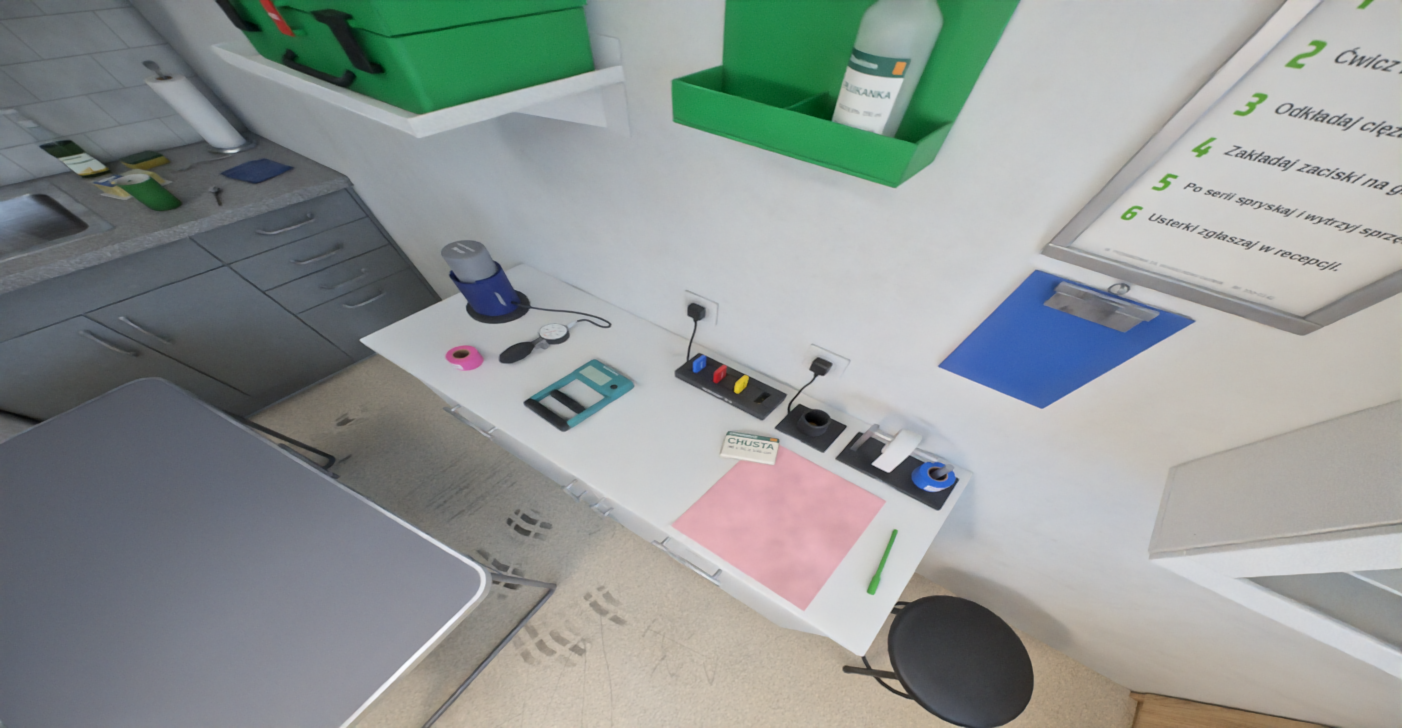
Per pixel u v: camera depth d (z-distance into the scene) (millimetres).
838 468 894
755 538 793
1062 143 413
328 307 1739
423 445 1801
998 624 1086
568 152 793
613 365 1039
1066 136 408
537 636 1394
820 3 421
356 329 1881
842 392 929
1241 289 424
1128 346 521
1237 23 310
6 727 714
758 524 809
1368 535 368
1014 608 1353
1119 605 1011
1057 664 1412
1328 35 292
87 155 1359
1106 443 664
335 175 1472
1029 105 404
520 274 1235
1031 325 567
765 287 797
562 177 860
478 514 1632
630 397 982
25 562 869
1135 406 589
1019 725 1308
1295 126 329
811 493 853
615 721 1270
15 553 878
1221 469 550
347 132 1214
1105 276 483
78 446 1028
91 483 975
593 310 1156
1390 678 734
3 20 1177
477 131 890
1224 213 387
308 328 1735
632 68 591
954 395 757
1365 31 283
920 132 462
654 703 1300
